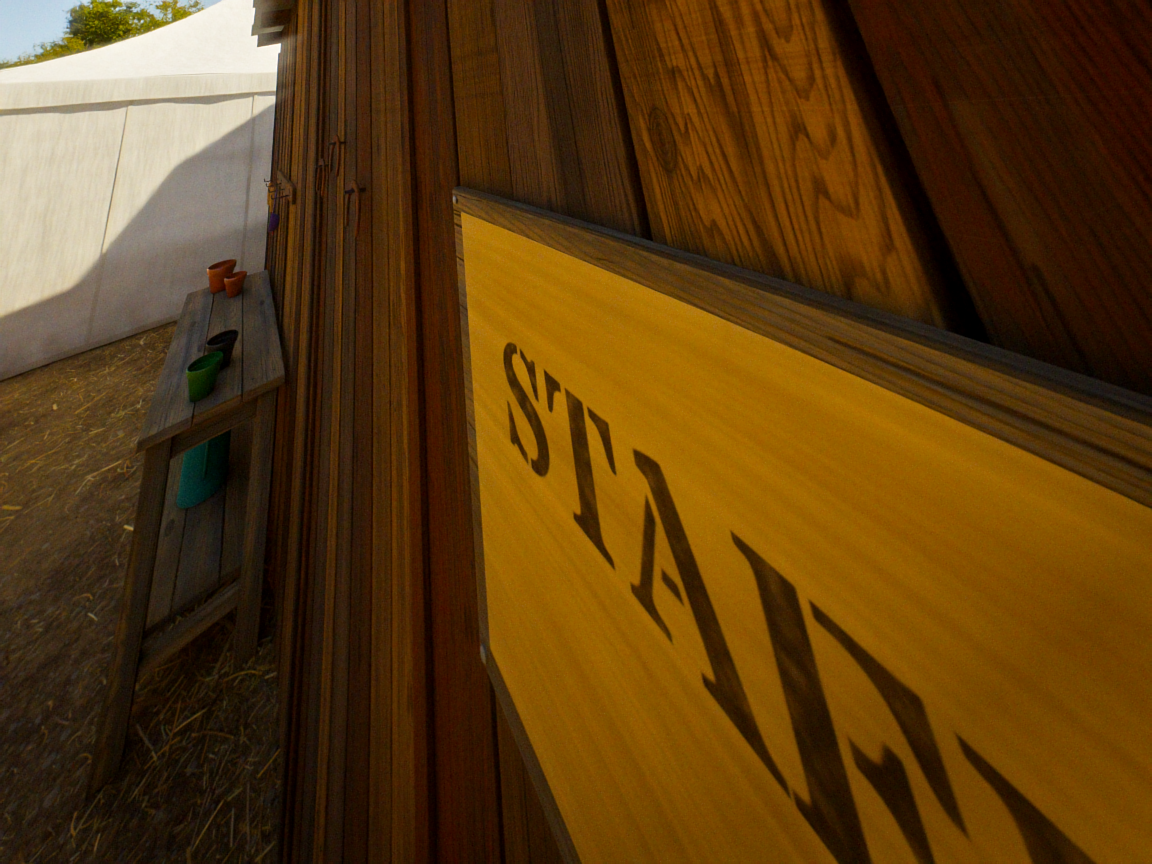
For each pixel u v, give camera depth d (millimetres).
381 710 622
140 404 2657
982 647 149
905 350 163
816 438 185
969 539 150
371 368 781
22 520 1994
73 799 1195
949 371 154
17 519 2004
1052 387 138
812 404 186
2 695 1418
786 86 213
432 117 612
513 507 361
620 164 303
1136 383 136
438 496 517
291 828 988
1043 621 139
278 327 2137
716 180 241
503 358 387
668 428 243
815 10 205
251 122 4440
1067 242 146
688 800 229
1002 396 145
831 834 182
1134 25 138
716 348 222
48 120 3632
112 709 1234
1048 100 150
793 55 211
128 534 1840
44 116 3626
